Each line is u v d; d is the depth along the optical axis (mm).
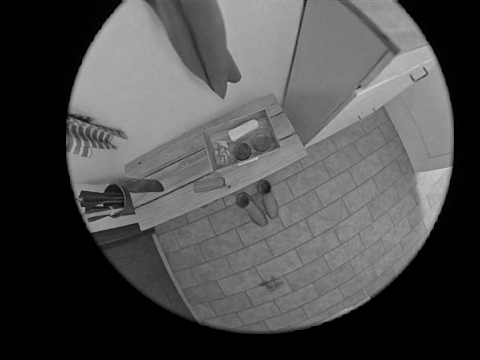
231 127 668
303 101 630
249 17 333
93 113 330
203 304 829
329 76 406
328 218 985
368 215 973
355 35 261
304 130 760
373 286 813
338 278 861
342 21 270
